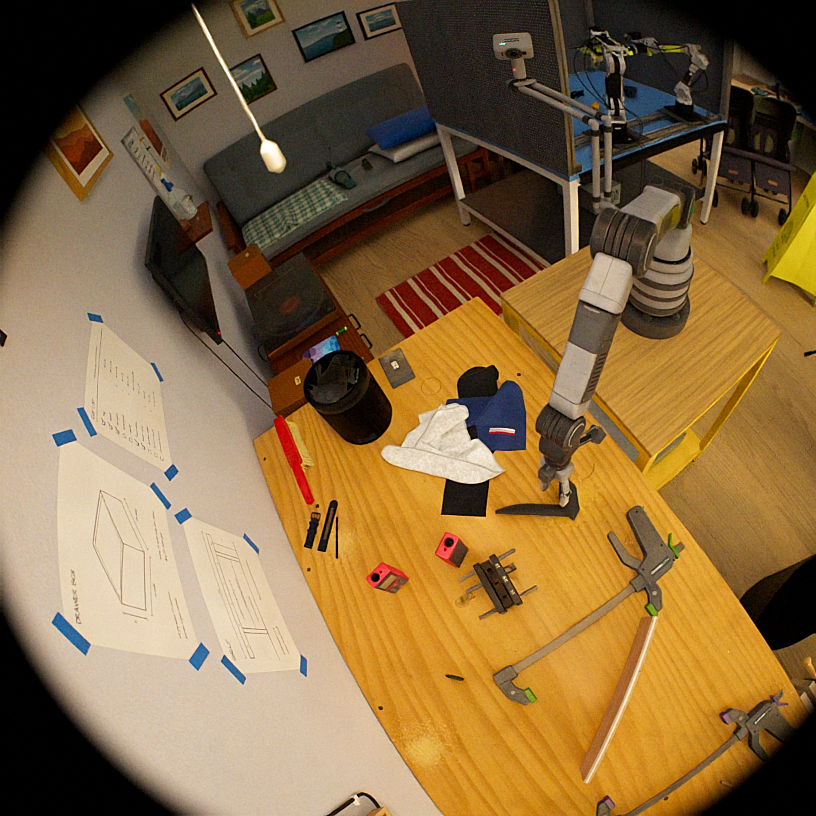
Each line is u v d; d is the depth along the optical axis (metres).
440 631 0.787
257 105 2.286
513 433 0.955
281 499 1.016
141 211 1.067
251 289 1.773
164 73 1.678
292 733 0.466
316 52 2.156
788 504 1.392
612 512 0.821
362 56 2.349
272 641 0.607
